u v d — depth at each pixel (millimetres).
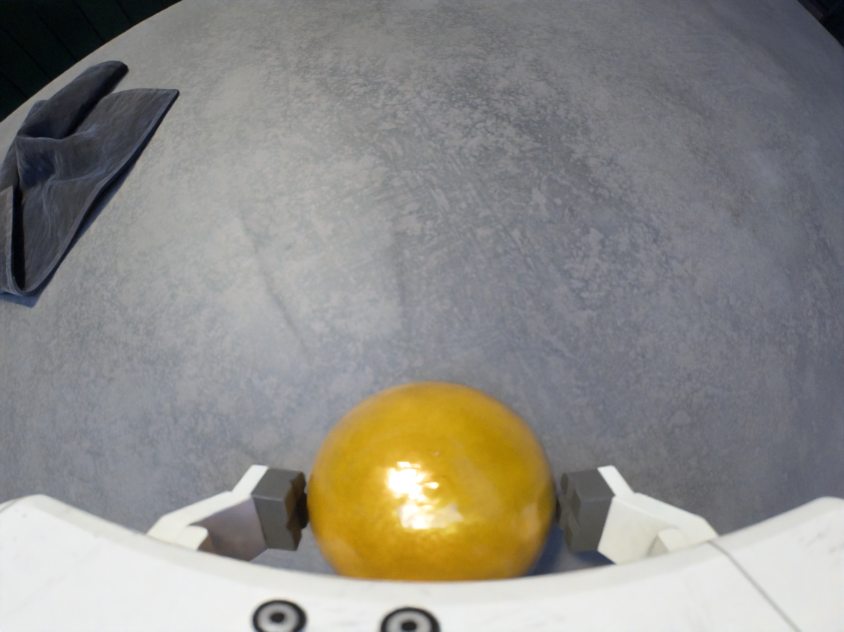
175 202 166
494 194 170
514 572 78
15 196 163
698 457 144
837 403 150
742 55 225
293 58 191
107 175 162
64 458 132
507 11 208
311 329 153
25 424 134
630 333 156
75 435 136
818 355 157
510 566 77
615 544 81
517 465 84
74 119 172
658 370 153
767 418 148
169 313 153
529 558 81
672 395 150
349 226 164
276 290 156
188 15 211
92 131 172
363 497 78
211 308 154
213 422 142
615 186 174
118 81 193
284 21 202
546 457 97
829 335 161
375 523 75
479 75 189
